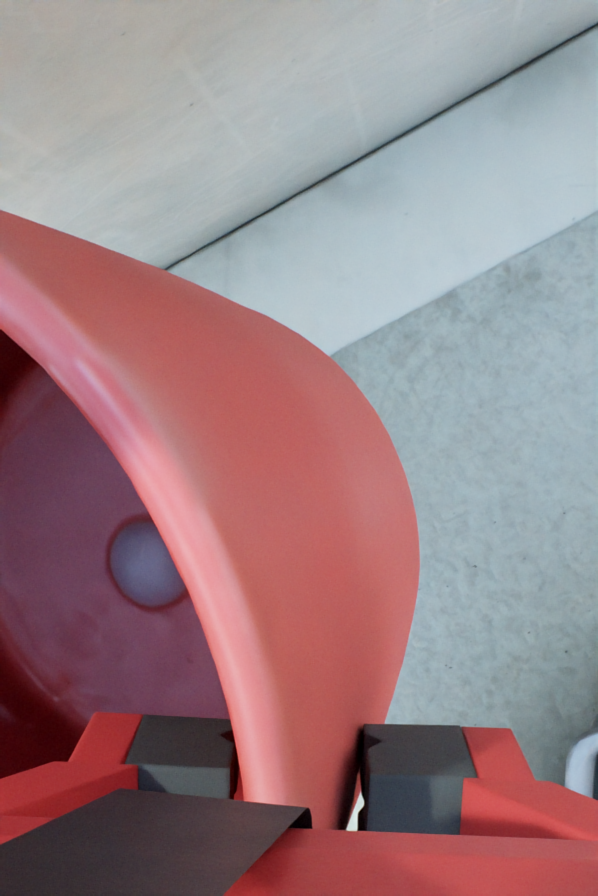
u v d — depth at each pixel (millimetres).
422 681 422
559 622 412
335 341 409
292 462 121
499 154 393
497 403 404
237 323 141
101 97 238
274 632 99
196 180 329
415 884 71
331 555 122
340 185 401
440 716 423
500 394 403
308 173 385
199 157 310
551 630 413
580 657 413
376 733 123
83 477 198
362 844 76
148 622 201
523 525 409
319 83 300
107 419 95
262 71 271
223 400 112
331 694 112
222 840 69
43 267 100
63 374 95
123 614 202
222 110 283
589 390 399
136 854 64
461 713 422
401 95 350
